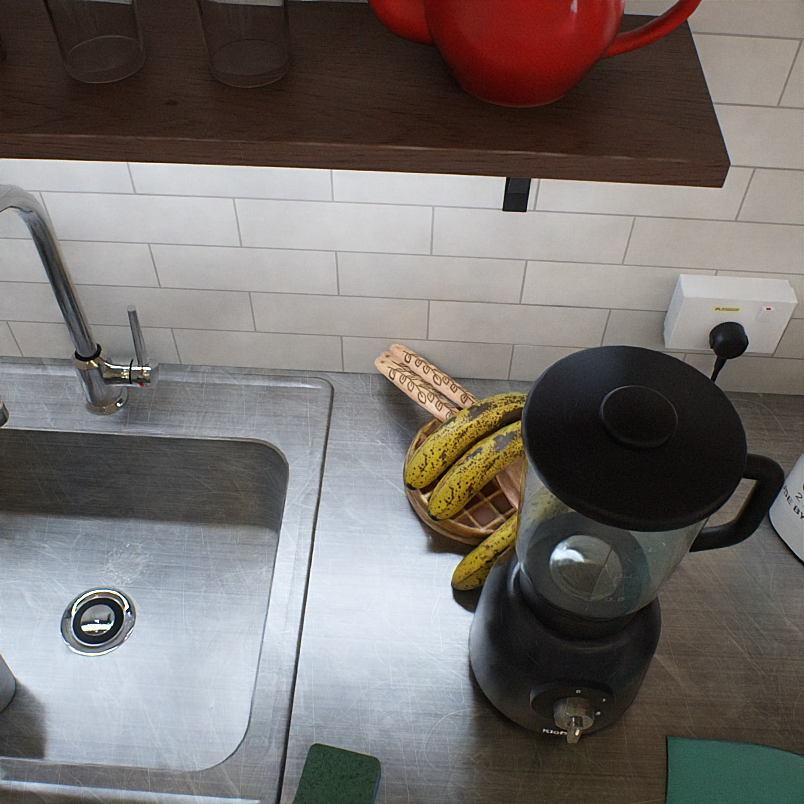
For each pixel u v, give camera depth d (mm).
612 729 828
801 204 862
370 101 636
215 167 868
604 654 724
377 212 901
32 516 1160
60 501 1141
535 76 591
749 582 924
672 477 561
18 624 1066
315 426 1041
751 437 1042
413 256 944
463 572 887
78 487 1116
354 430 1042
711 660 870
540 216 894
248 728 823
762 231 891
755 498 636
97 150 617
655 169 604
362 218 908
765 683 856
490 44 574
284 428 1040
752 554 945
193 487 1102
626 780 799
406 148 603
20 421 1041
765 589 919
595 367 617
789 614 901
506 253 934
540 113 629
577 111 632
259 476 1077
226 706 1009
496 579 782
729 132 805
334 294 994
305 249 945
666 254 922
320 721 830
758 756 807
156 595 1093
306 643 878
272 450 1030
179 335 1060
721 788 790
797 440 1040
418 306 1002
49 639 1055
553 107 634
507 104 631
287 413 1053
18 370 1089
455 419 933
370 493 988
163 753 974
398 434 1039
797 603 909
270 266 967
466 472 901
